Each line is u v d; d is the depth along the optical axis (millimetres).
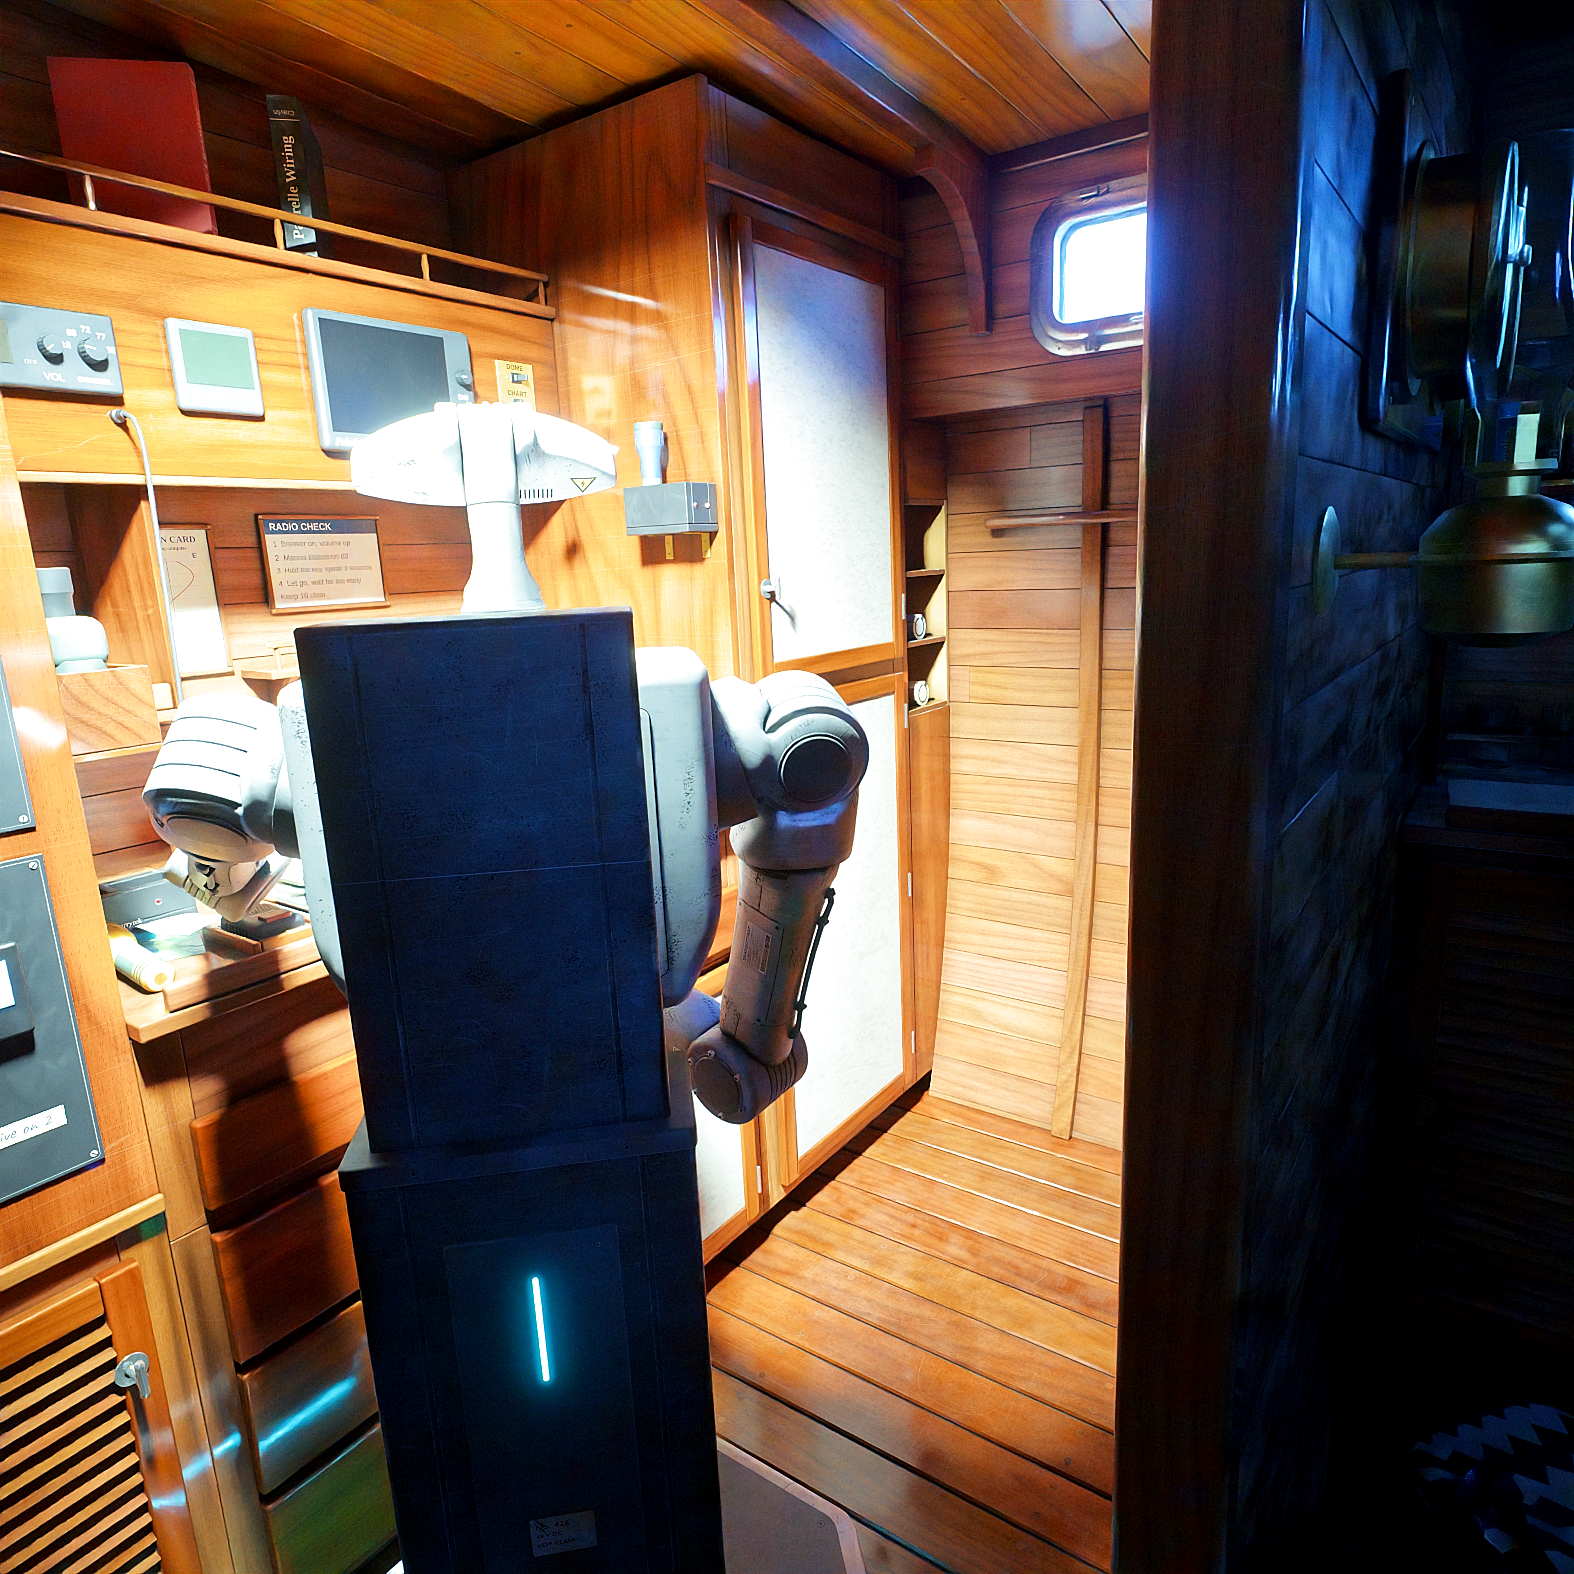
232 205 1385
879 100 1637
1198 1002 698
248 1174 1138
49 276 1237
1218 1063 699
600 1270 721
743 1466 1213
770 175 1731
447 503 867
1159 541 653
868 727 2114
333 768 640
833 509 1942
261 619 1729
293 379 1483
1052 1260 1924
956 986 2501
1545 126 1504
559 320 1835
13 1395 980
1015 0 1441
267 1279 1166
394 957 671
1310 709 816
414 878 662
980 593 2331
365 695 634
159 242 1329
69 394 1264
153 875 1373
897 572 2141
